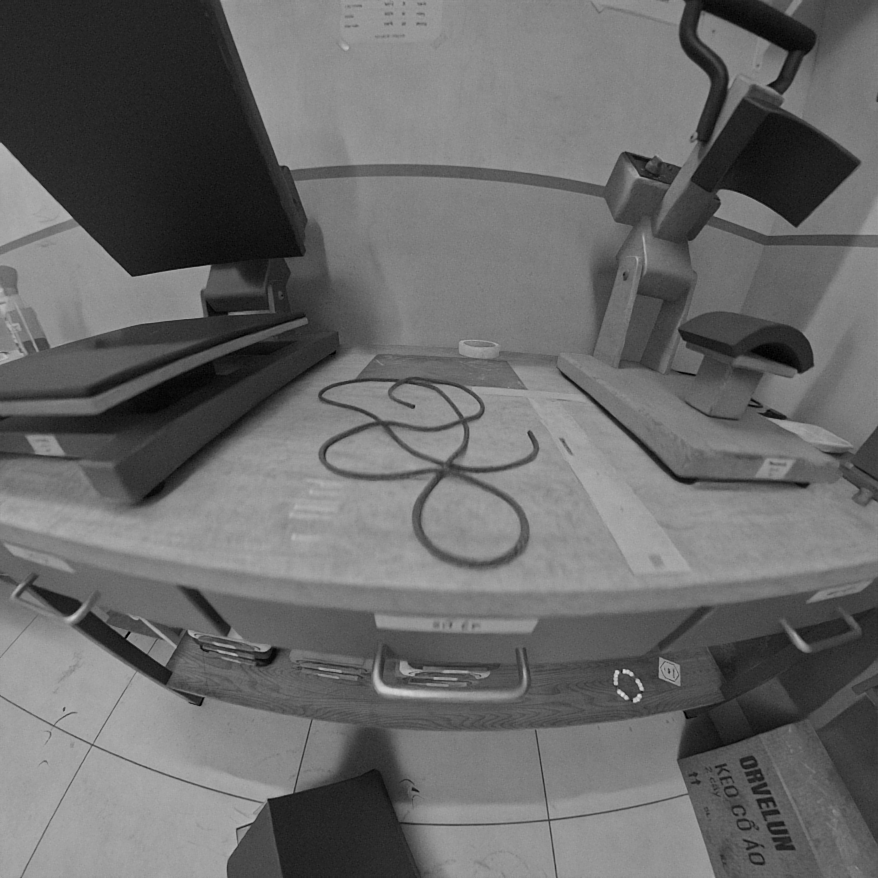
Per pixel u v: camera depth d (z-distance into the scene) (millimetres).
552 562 181
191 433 240
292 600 180
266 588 173
